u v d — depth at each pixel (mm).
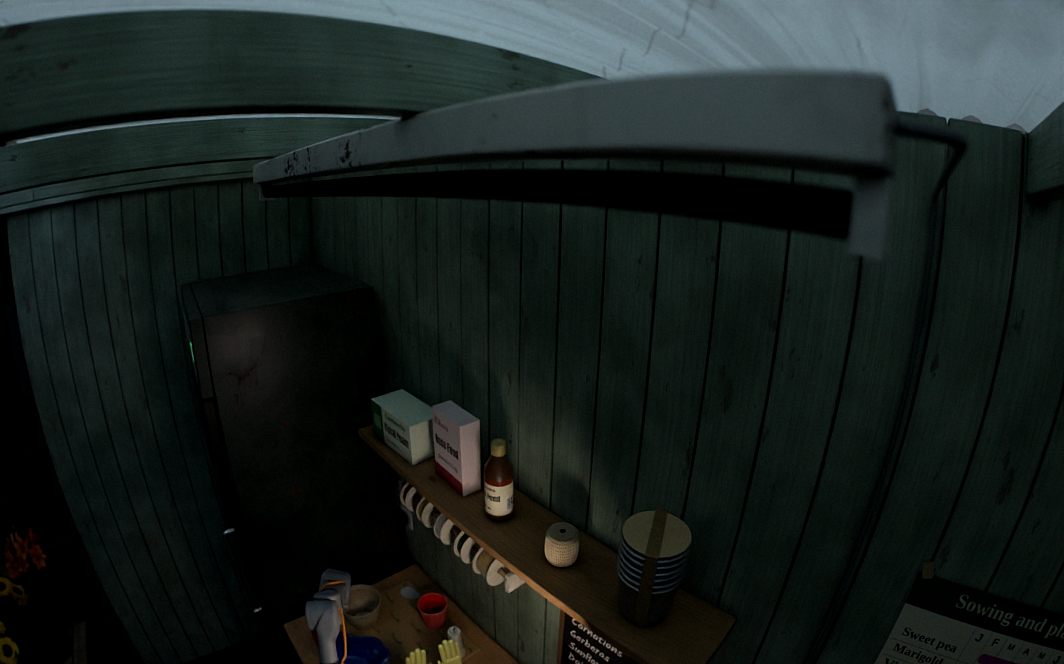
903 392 540
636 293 871
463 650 1413
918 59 355
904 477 552
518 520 1100
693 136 238
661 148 255
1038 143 315
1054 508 363
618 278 895
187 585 1817
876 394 579
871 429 589
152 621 1653
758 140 213
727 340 753
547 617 1236
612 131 275
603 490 1005
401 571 1773
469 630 1518
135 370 1573
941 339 498
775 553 725
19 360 1275
